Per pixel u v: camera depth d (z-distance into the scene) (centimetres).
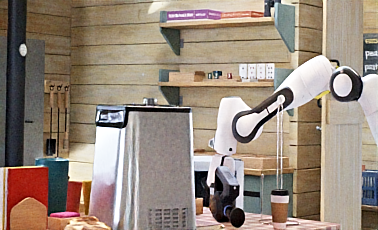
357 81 329.0
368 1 779.0
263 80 545.5
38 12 645.8
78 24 665.7
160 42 612.1
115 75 639.1
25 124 631.7
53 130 656.6
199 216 338.4
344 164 542.0
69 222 253.4
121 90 634.7
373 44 772.9
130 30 630.8
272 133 549.8
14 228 274.2
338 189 527.5
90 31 657.1
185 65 596.8
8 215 274.0
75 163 663.3
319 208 557.8
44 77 645.8
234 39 570.9
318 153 557.0
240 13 543.8
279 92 336.7
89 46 657.4
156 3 615.5
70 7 670.4
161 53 611.1
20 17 585.9
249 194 516.2
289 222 327.7
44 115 649.9
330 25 507.1
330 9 506.9
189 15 568.1
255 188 513.7
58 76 660.7
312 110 551.7
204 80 563.7
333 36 514.0
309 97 339.6
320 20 559.7
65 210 306.3
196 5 592.2
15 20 585.1
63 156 664.3
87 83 657.5
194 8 593.2
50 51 654.7
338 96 329.5
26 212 277.5
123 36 635.0
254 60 560.3
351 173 560.4
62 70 663.9
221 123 348.9
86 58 659.1
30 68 635.5
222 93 575.9
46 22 651.8
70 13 670.4
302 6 543.1
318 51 557.6
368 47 775.9
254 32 560.9
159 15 613.3
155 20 615.6
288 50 544.0
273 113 336.4
